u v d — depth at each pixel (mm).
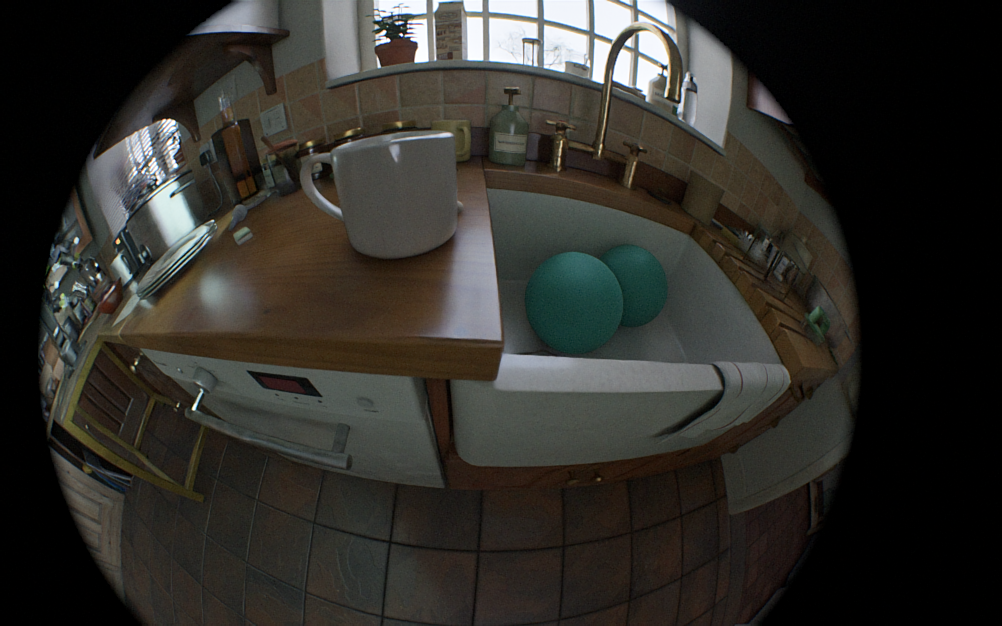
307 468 869
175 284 223
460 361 148
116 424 551
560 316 352
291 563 616
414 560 677
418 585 618
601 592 530
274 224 278
